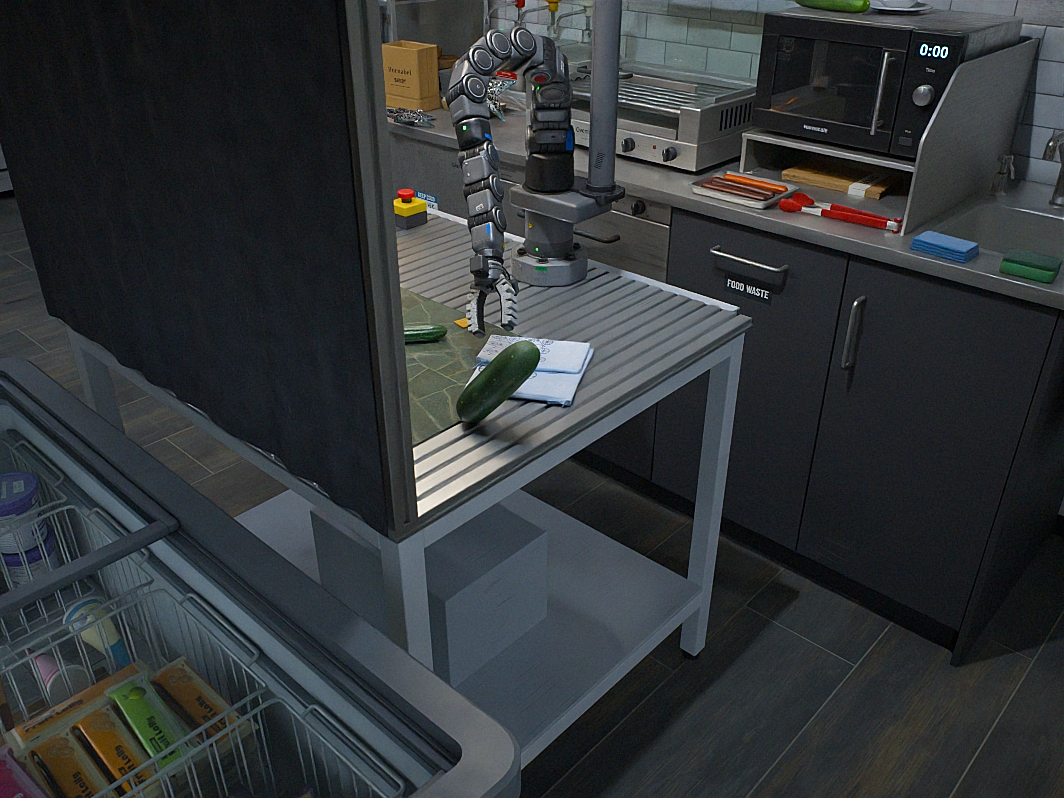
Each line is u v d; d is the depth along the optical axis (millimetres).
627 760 1930
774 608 2328
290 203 1047
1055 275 1726
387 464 1136
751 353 2223
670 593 2033
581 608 1991
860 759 1932
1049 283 1720
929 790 1866
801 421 2196
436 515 1238
